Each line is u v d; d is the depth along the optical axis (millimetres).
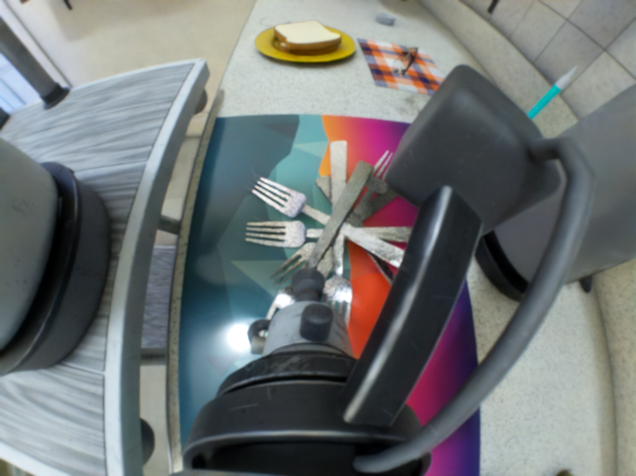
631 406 137
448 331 196
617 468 124
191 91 211
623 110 75
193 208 226
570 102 242
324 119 279
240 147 255
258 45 328
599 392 169
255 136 262
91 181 161
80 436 93
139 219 153
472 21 394
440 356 188
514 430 160
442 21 505
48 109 200
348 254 217
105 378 112
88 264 116
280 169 246
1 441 76
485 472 145
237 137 260
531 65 286
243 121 271
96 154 172
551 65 256
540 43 261
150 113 192
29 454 79
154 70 223
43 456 81
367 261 216
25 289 76
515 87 338
